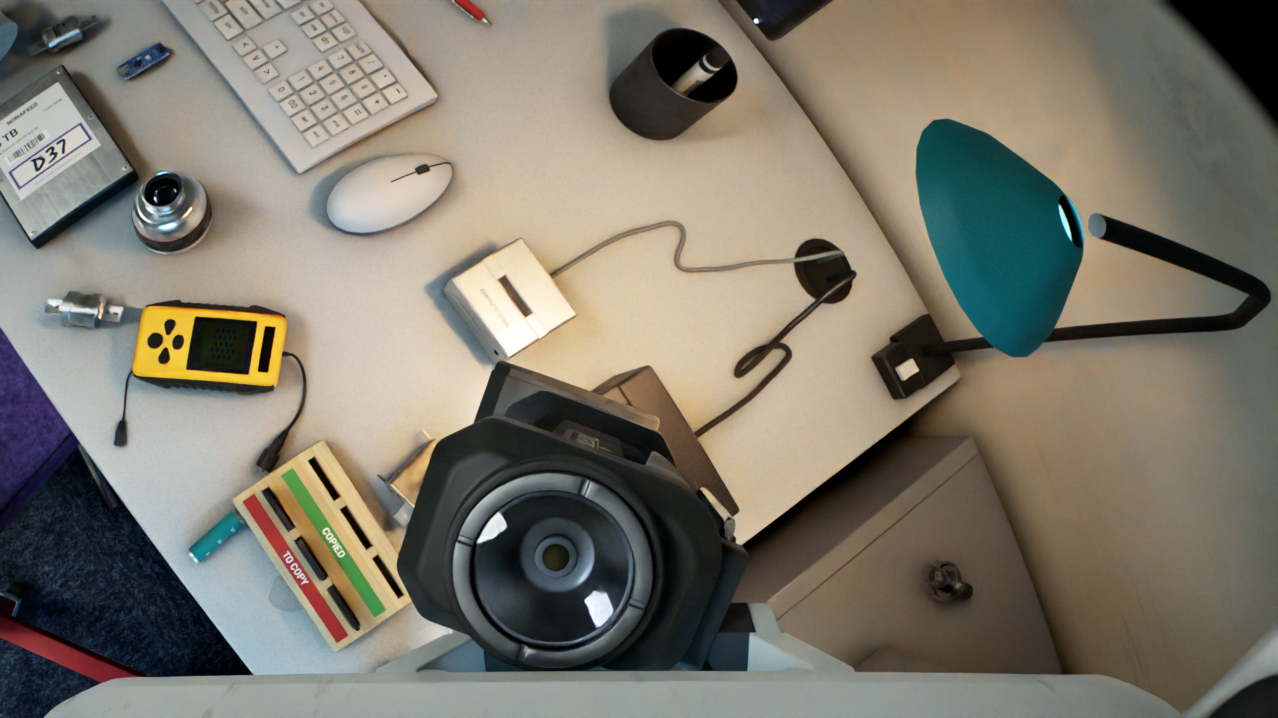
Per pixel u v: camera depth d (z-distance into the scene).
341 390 0.681
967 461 0.852
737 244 0.716
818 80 0.657
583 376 0.719
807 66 0.652
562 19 0.629
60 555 1.331
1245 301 0.326
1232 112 0.302
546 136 0.658
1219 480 0.553
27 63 0.537
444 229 0.664
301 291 0.653
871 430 0.786
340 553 0.690
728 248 0.715
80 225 0.596
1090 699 0.124
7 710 1.366
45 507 1.306
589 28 0.636
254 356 0.631
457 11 0.610
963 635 0.898
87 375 0.631
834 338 0.756
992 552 0.884
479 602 0.156
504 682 0.142
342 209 0.612
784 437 0.769
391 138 0.634
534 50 0.633
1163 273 0.475
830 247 0.731
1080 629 0.889
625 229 0.694
